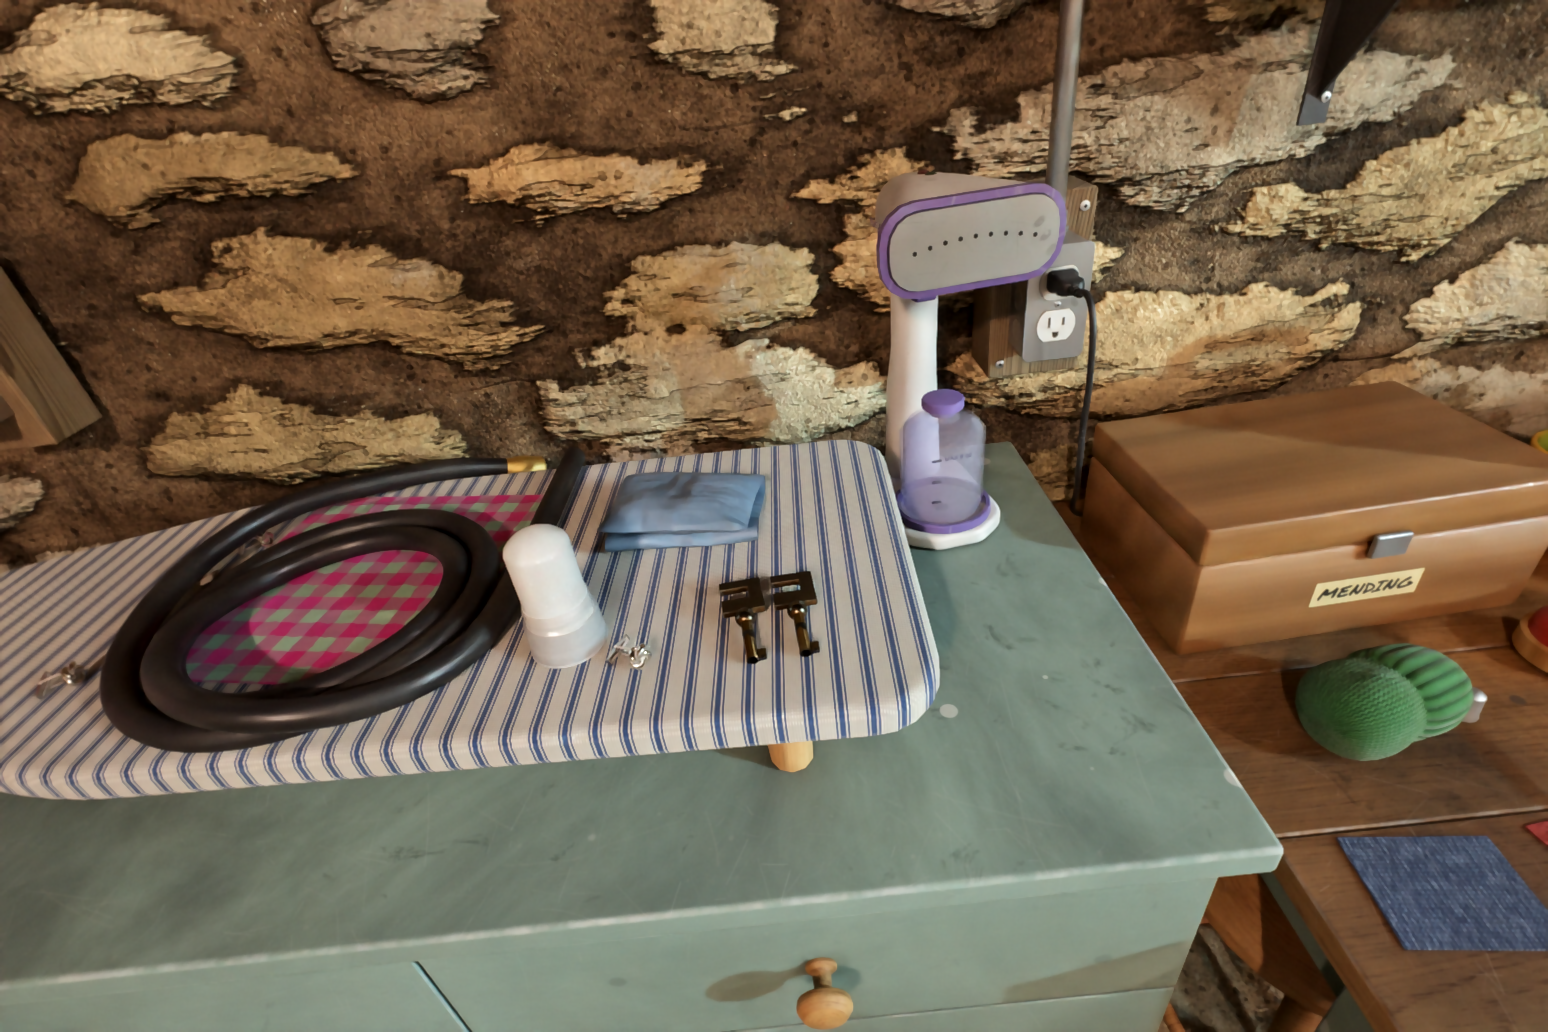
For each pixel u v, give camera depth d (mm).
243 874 446
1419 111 693
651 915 398
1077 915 444
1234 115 669
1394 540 568
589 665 420
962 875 397
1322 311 777
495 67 642
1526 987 403
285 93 643
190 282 710
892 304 626
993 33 647
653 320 767
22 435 725
